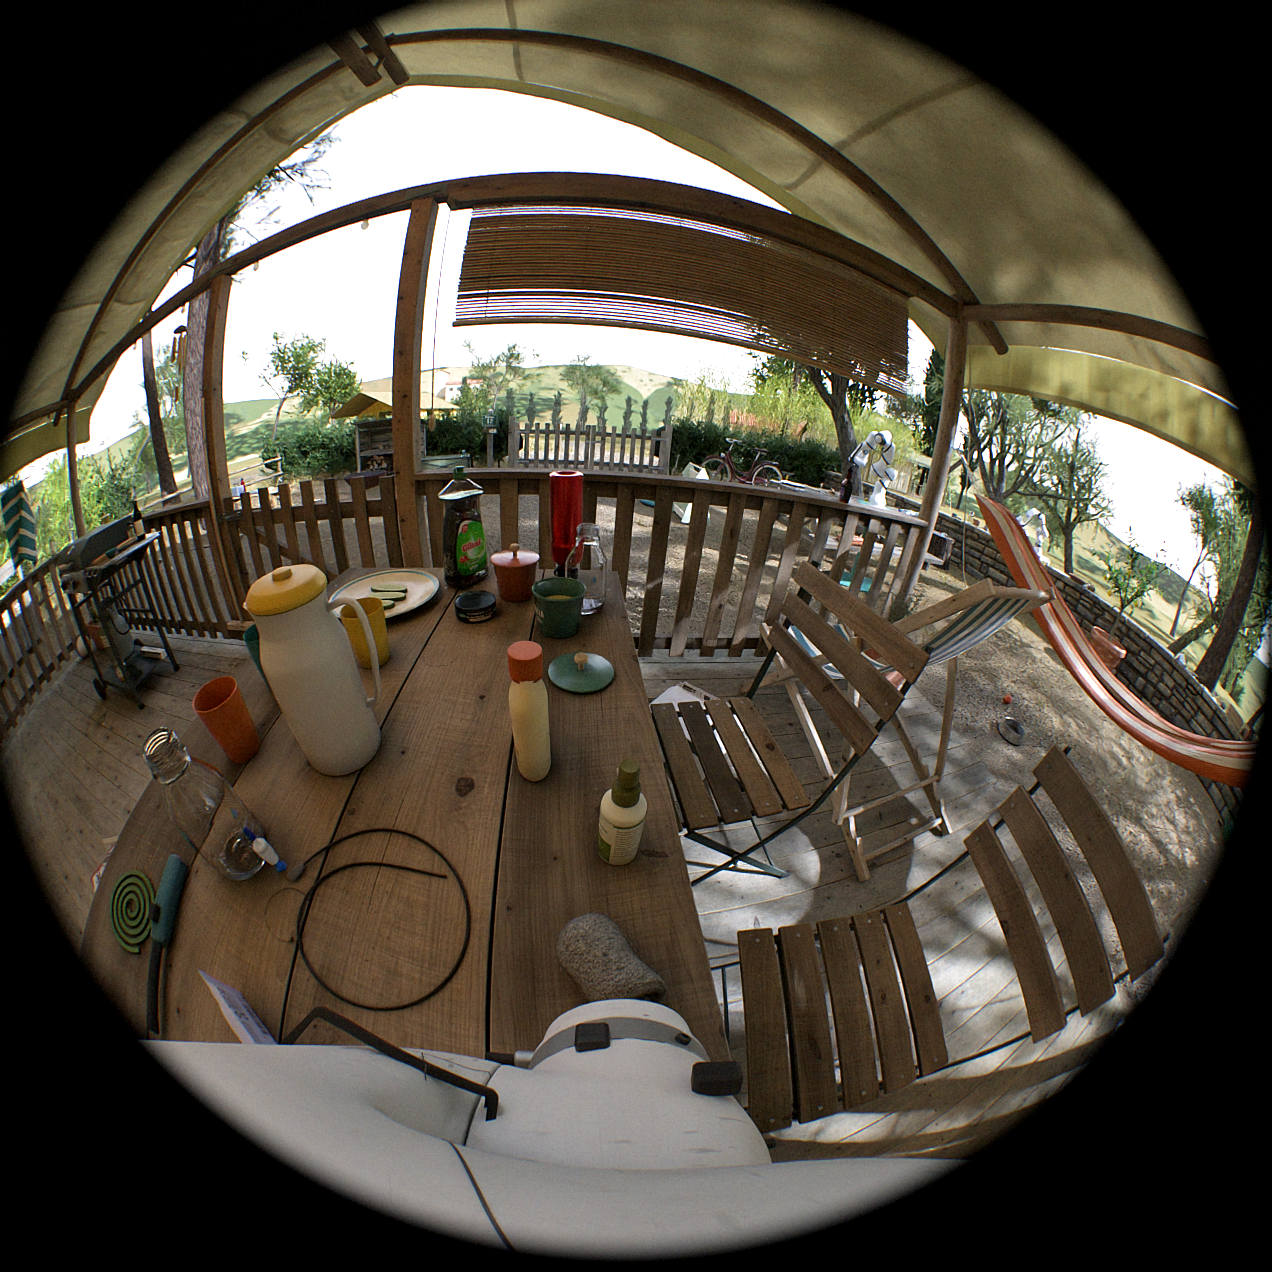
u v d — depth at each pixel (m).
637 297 1.100
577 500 0.784
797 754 1.437
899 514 1.644
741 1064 0.460
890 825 1.094
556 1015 0.195
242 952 0.139
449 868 0.303
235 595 1.389
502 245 0.949
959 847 0.943
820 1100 0.185
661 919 0.283
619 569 1.629
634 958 0.219
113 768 0.576
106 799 0.439
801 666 0.836
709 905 0.889
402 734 0.447
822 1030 0.300
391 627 0.669
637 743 0.486
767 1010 0.350
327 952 0.187
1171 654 1.086
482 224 0.894
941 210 0.620
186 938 0.106
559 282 1.047
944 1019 0.400
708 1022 0.192
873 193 0.759
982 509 1.242
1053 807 0.953
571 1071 0.062
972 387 1.430
